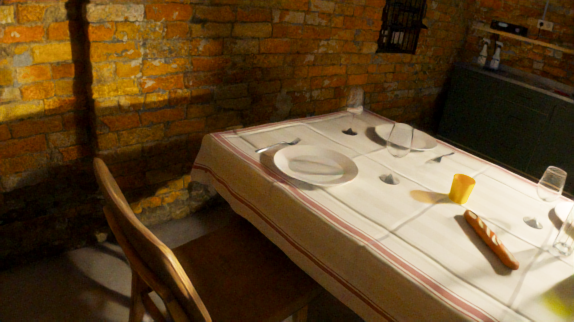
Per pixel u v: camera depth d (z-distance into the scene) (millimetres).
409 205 974
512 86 2886
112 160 1617
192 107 1800
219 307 940
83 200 1587
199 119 1864
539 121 2758
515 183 1191
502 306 636
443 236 850
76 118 1529
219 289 1005
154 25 1488
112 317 1320
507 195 1095
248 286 1022
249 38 1857
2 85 1259
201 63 1731
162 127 1731
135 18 1423
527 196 1105
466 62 3433
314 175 1060
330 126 1493
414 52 2974
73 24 1355
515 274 730
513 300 652
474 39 3535
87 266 1549
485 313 611
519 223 938
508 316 611
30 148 1433
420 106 3463
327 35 2205
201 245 1157
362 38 2432
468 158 1356
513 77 3022
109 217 824
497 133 3093
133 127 1635
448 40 3330
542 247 834
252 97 2041
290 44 2054
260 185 1031
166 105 1704
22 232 1420
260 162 1102
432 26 3022
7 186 1407
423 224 893
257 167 1067
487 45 3442
